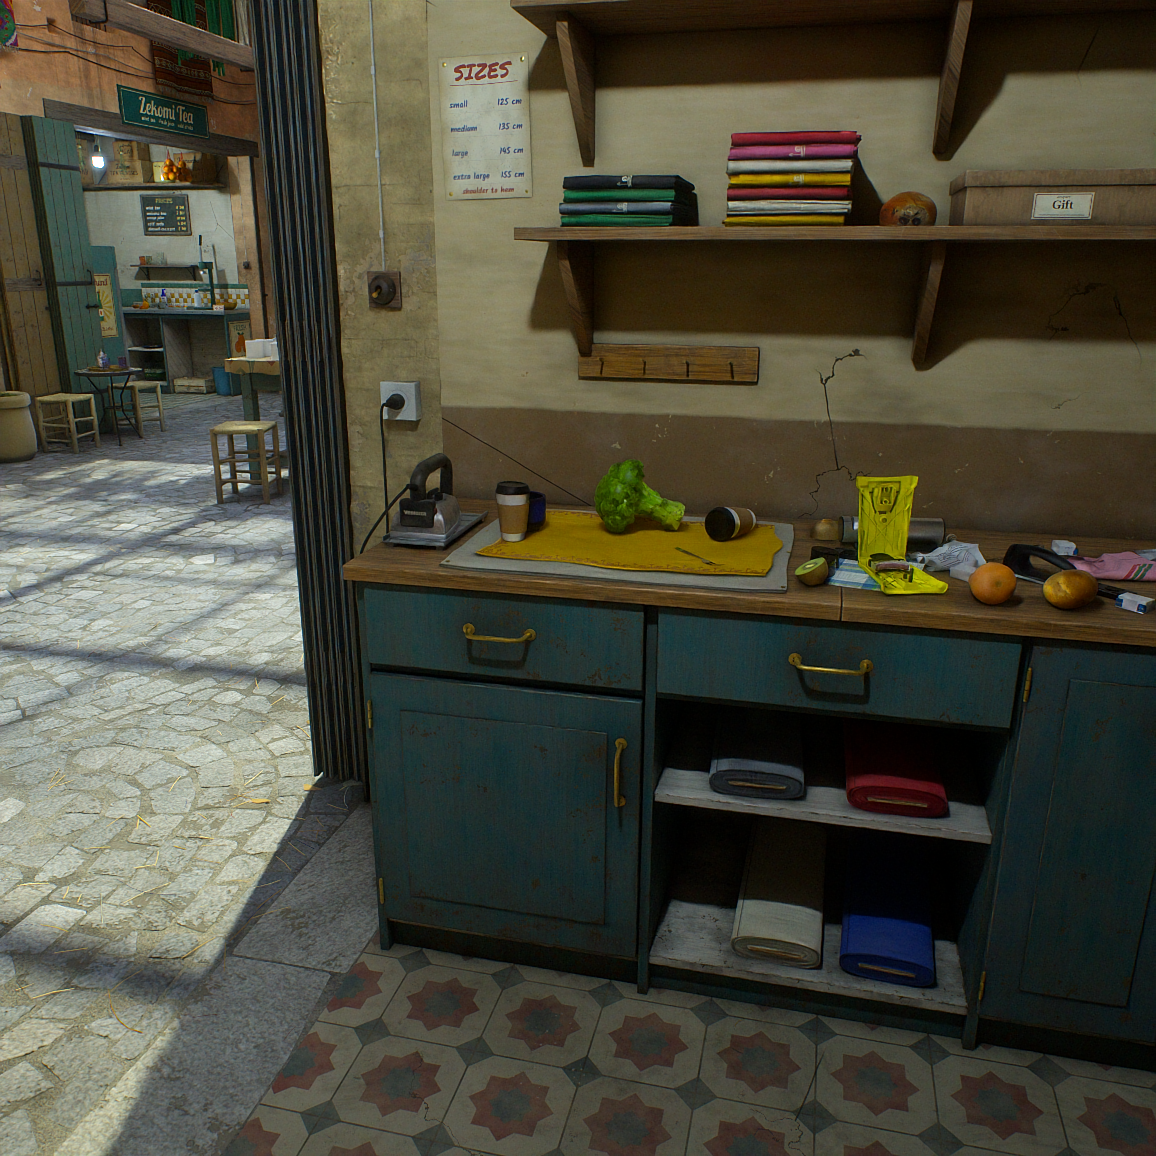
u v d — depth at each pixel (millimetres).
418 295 2191
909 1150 1607
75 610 4055
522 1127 1646
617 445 2181
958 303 1938
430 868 1951
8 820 2541
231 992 1947
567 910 1904
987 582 1570
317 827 2514
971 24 1799
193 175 10023
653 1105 1690
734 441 2118
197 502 5869
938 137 1818
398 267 2187
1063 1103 1698
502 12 1979
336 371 2290
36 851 2405
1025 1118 1668
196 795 2666
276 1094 1709
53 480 6423
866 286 1968
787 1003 1902
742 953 1912
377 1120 1658
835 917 2033
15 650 3643
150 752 2894
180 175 9813
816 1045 1821
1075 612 1565
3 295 7167
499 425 2231
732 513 1886
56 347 7680
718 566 1749
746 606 1634
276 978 1985
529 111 2021
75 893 2247
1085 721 1567
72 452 7352
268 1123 1651
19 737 2980
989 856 1703
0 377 7293
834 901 2084
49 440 7299
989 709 1601
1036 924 1686
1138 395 1911
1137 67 1759
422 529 1895
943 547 1866
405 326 2219
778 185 1731
